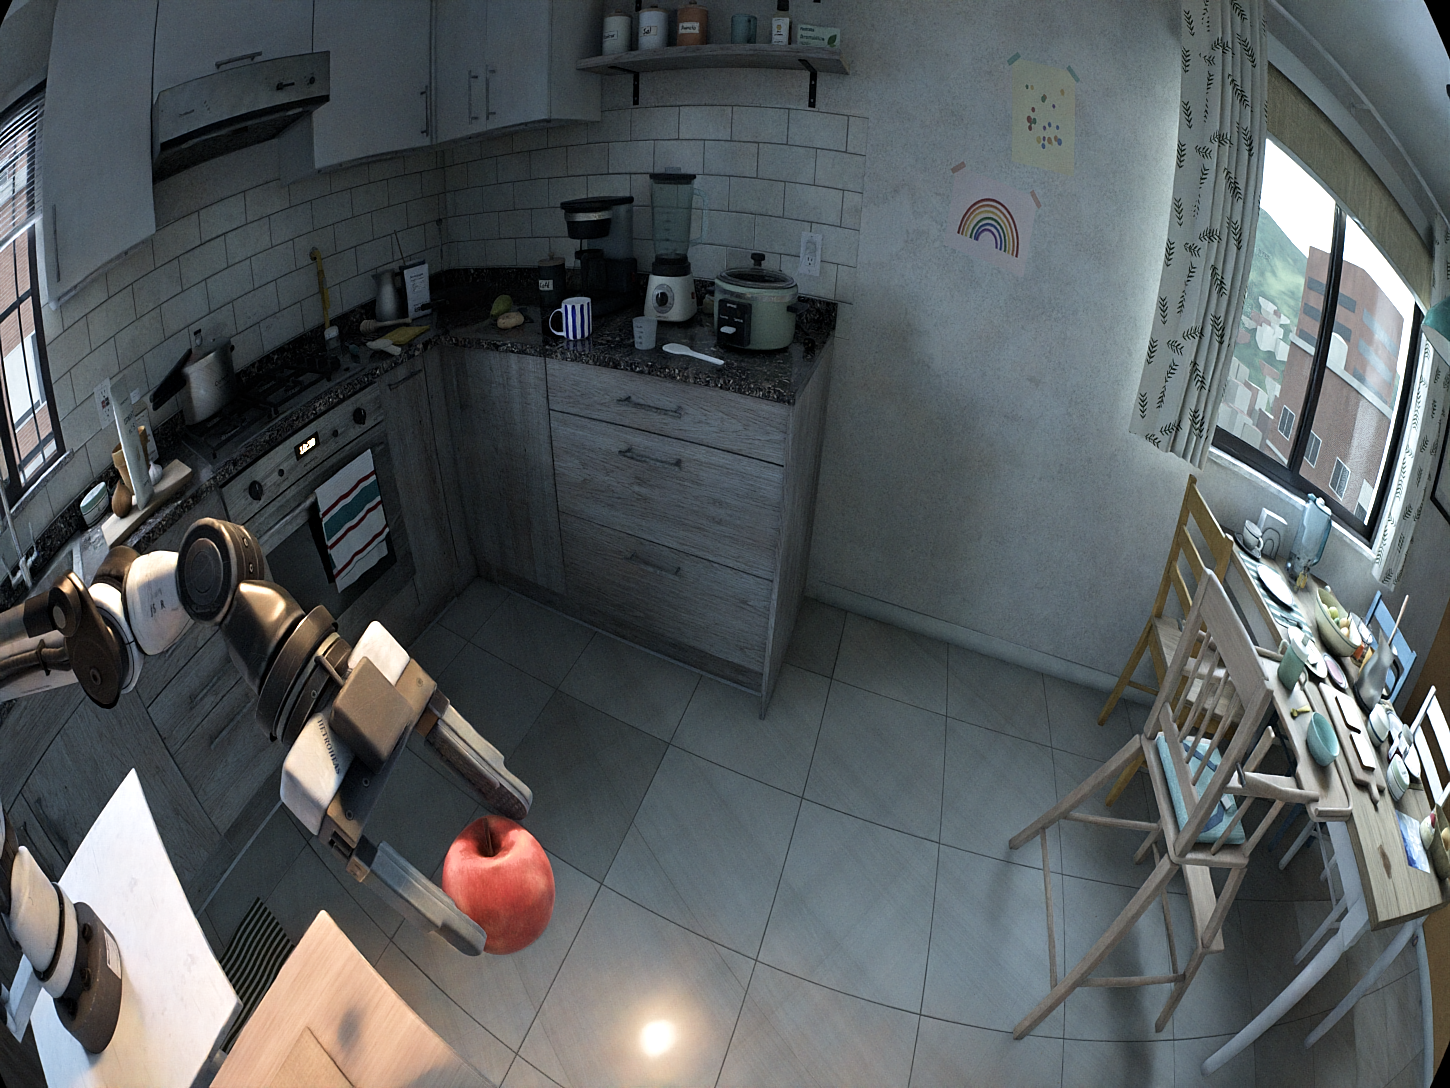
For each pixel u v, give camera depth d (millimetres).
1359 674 681
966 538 1823
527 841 281
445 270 2155
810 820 1459
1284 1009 447
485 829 274
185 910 297
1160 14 787
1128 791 1438
